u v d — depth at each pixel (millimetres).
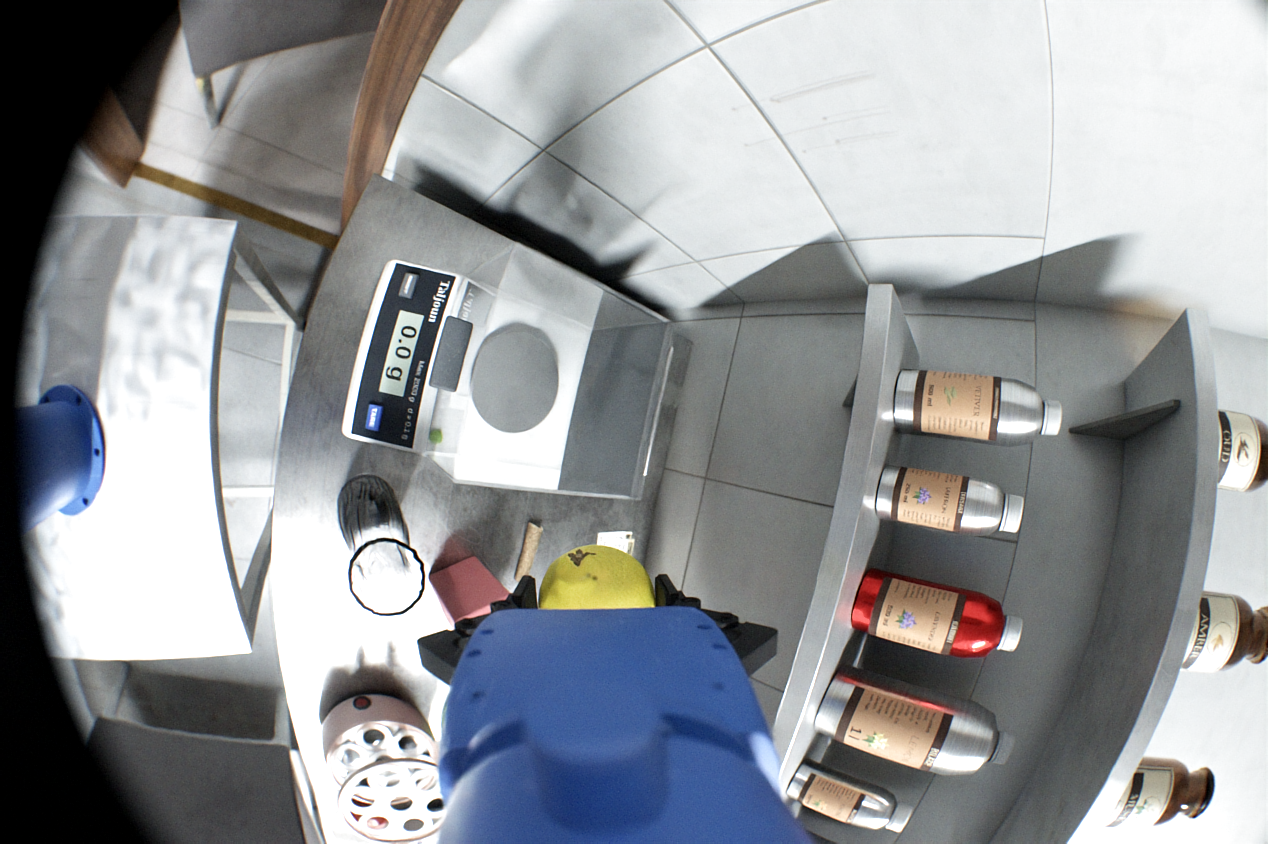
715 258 580
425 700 383
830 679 369
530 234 577
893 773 399
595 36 207
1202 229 158
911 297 542
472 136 329
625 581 208
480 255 419
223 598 165
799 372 630
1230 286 179
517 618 133
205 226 120
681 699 87
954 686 396
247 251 198
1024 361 431
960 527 325
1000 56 148
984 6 116
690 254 582
